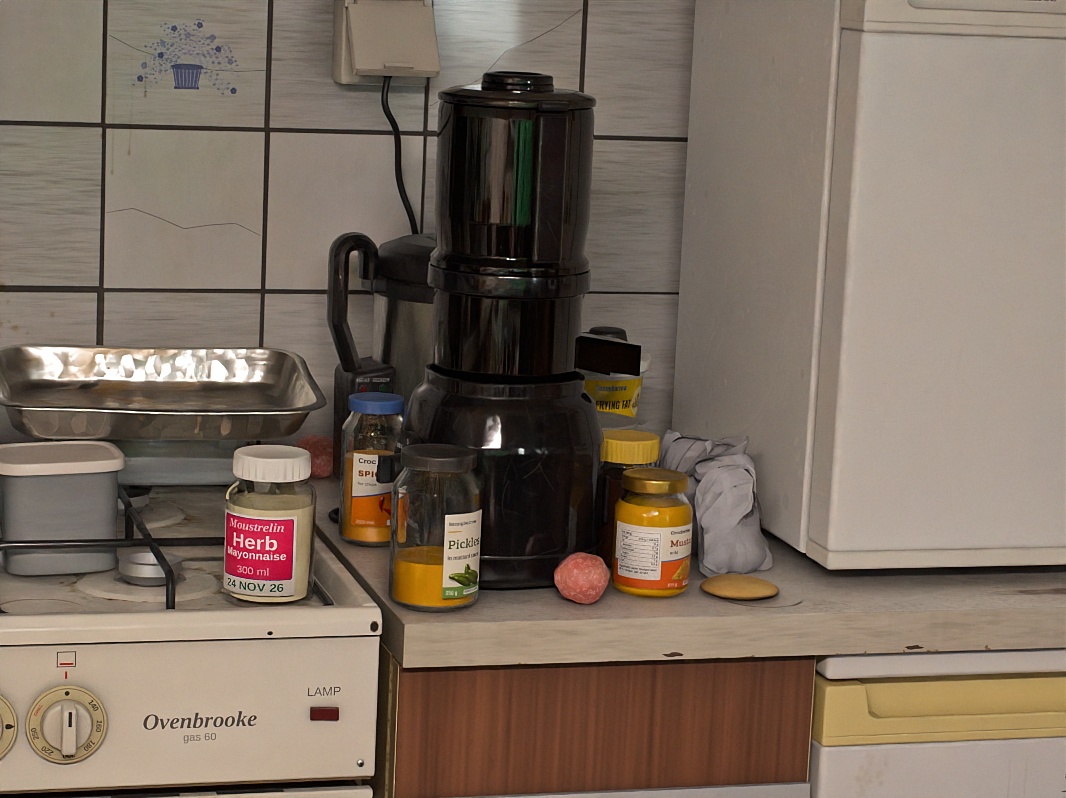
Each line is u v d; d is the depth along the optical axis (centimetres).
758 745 222.1
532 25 265.8
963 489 229.2
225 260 261.8
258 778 208.5
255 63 259.2
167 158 258.6
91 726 202.6
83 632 201.9
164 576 216.0
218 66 258.3
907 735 225.1
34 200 255.9
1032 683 230.6
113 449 222.7
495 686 215.0
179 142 258.6
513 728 216.0
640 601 220.3
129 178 257.9
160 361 242.4
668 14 269.4
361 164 263.7
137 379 241.9
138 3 255.2
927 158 222.8
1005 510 230.6
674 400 264.8
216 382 243.3
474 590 214.8
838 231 224.5
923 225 223.8
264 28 258.8
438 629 210.6
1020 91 224.0
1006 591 229.6
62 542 215.4
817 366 230.3
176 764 206.5
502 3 264.6
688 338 260.8
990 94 223.3
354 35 252.9
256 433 228.4
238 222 261.5
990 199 225.0
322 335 265.8
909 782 226.0
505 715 215.6
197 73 257.8
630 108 270.1
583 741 217.9
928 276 224.7
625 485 221.3
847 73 222.6
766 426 240.7
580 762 218.1
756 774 222.5
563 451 220.0
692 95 259.4
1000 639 224.0
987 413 228.5
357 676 209.2
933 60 221.4
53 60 254.0
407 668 212.7
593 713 217.7
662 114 271.1
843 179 223.5
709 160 254.8
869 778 225.0
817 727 224.2
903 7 219.8
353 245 249.5
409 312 249.7
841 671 222.3
